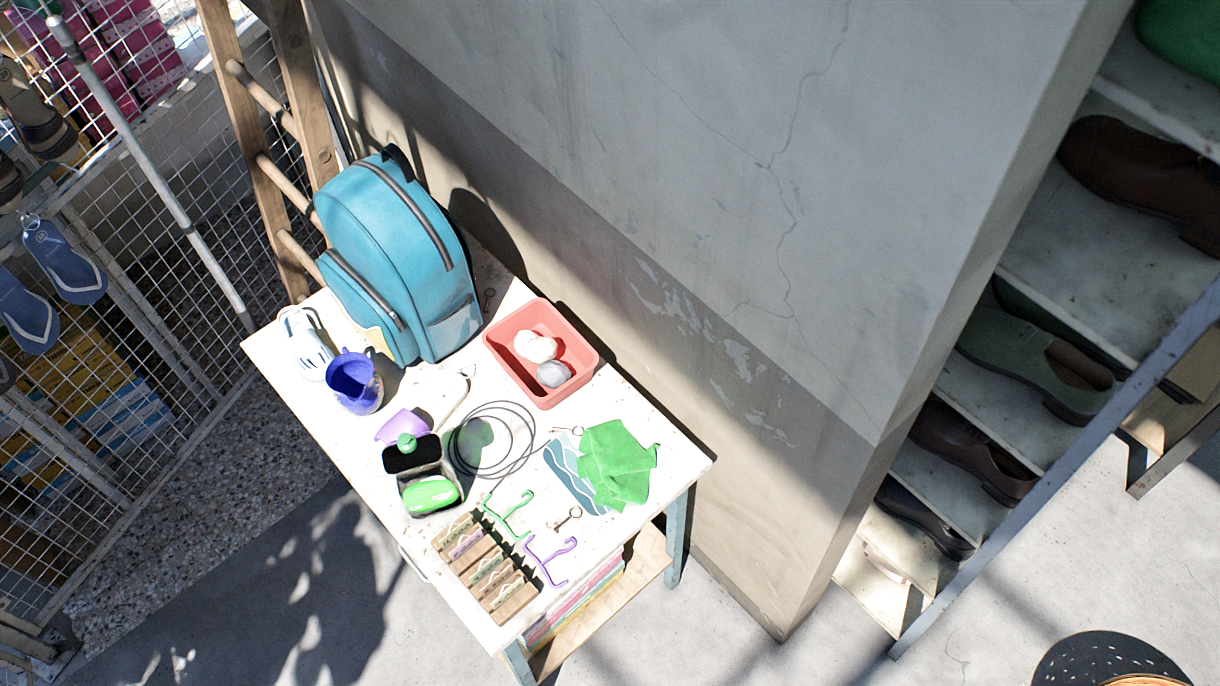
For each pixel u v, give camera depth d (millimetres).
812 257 1191
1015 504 1671
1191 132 889
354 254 1713
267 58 2365
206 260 1782
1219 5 865
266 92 1918
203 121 2352
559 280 1971
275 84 2294
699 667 2308
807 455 1551
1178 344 1050
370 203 1626
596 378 1887
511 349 1926
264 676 2322
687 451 1793
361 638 2368
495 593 1616
